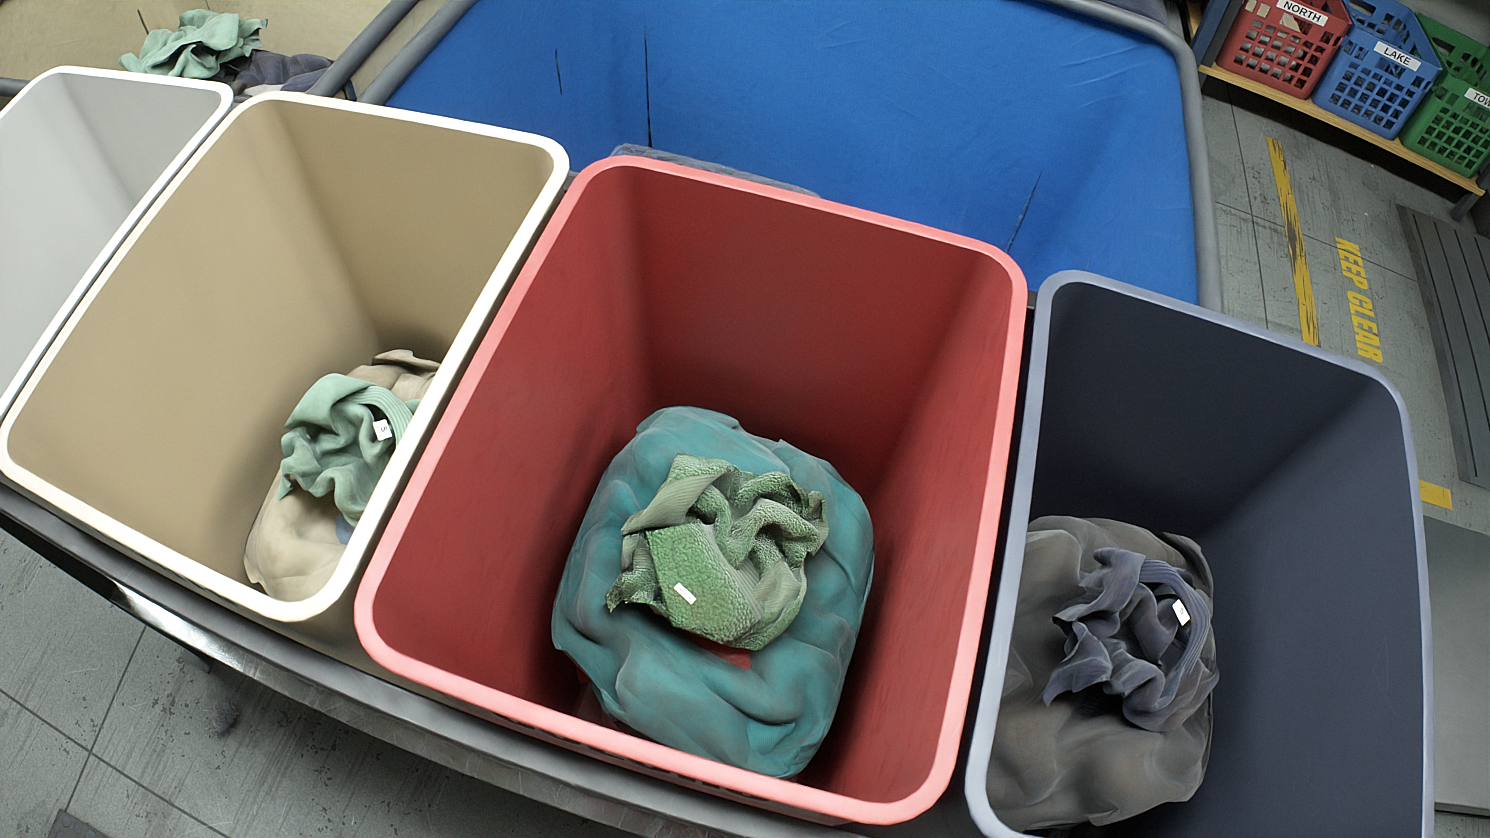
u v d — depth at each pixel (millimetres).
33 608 1125
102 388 507
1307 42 1868
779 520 608
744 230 584
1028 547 630
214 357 631
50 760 998
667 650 593
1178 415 610
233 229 615
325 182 662
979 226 1241
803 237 574
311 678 418
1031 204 1176
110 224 771
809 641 627
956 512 509
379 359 810
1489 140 1680
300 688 870
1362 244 1789
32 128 625
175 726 1066
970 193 1196
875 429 739
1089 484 717
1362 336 1624
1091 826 710
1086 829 712
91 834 948
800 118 1177
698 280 641
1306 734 495
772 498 634
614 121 1279
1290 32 1718
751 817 400
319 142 621
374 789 1062
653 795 403
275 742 1078
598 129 1286
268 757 1065
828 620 640
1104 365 591
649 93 1215
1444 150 1846
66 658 1091
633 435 841
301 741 1085
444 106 868
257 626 430
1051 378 619
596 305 638
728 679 599
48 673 1072
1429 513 1392
